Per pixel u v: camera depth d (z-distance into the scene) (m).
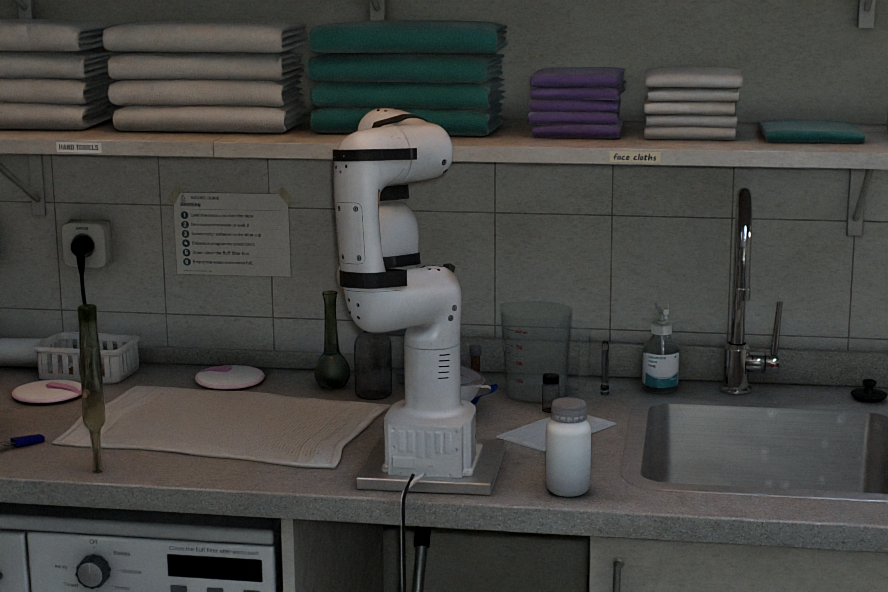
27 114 2.573
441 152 2.162
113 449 2.380
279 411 2.541
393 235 2.232
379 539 2.855
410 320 2.162
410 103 2.467
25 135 2.533
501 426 2.469
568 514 2.130
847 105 2.576
